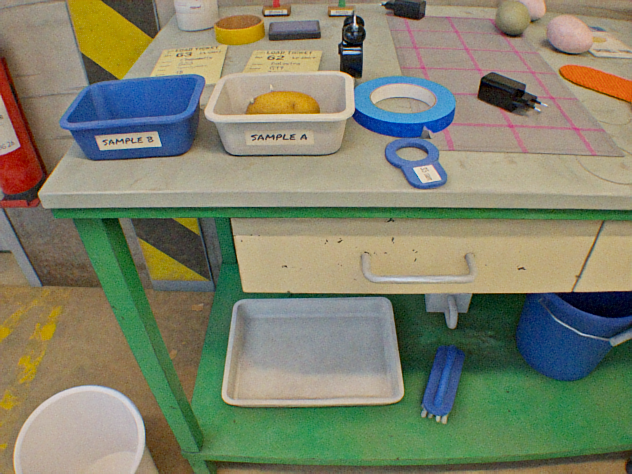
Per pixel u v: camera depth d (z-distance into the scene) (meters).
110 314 1.490
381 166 0.514
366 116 0.560
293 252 0.574
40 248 1.465
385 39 0.786
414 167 0.500
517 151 0.529
